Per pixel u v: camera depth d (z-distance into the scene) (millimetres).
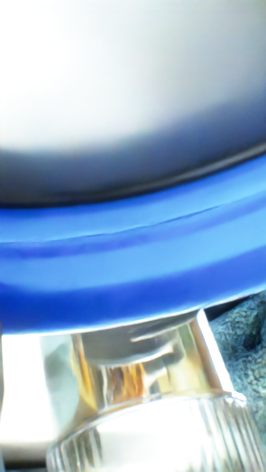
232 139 278
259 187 285
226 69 246
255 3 226
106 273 288
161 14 220
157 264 291
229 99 258
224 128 271
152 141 267
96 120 251
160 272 291
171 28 225
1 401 128
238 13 227
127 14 217
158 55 233
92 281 287
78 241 288
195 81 247
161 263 291
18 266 280
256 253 290
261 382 359
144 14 219
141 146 268
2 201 276
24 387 408
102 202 286
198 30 229
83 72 232
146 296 287
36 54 223
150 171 282
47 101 239
